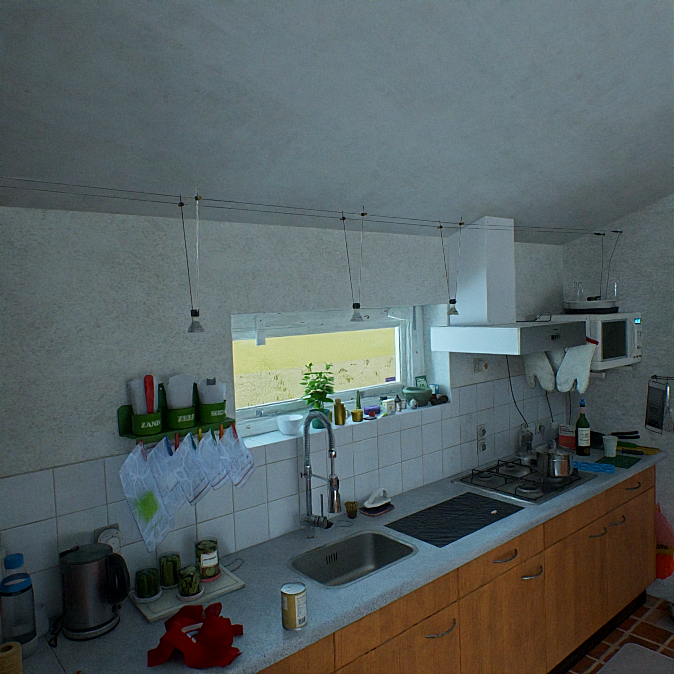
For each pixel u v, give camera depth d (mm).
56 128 1374
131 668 1472
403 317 2938
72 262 1767
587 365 2868
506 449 3298
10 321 1660
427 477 2853
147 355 1926
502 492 2683
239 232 2145
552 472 2755
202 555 1888
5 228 1648
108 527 1835
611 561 2907
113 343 1853
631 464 3040
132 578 1896
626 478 2923
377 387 2906
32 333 1698
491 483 2820
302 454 2345
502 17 1385
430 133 1848
